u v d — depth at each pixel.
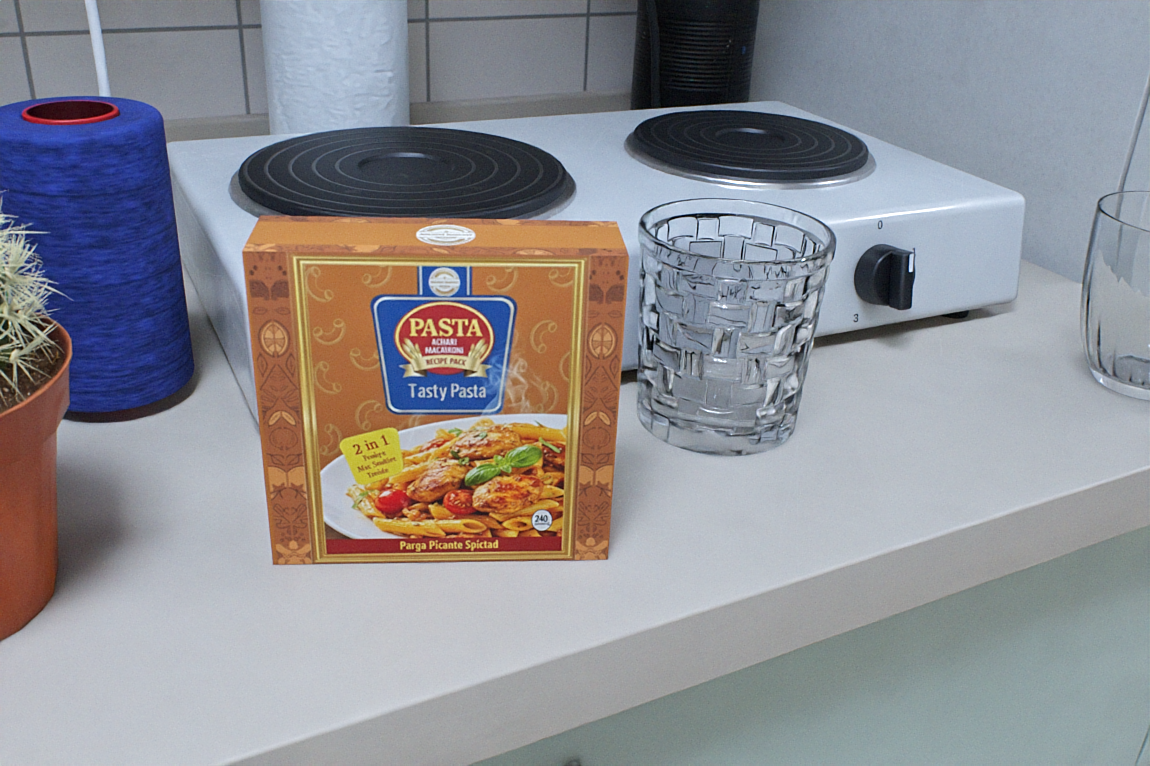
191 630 0.388
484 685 0.374
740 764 0.520
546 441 0.409
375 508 0.416
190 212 0.590
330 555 0.424
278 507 0.412
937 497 0.490
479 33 0.925
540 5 0.940
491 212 0.551
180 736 0.344
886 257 0.601
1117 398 0.587
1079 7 0.727
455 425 0.402
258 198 0.561
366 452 0.404
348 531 0.419
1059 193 0.766
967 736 0.614
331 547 0.422
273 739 0.345
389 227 0.392
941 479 0.504
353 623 0.396
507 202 0.563
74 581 0.409
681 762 0.497
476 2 0.913
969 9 0.806
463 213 0.545
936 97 0.849
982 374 0.605
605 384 0.400
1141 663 0.680
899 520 0.472
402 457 0.407
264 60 0.771
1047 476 0.511
